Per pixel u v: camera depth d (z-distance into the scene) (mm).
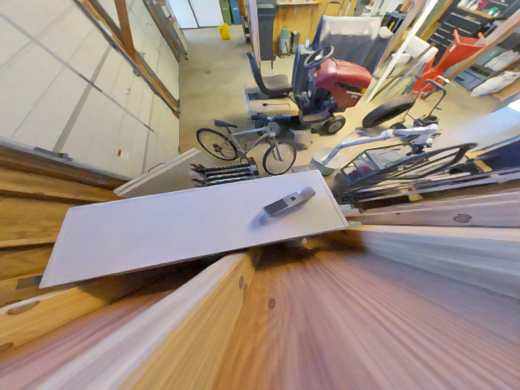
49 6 962
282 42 3348
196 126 2377
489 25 2566
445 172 1763
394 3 3675
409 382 83
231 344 135
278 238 301
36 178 758
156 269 443
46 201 768
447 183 1683
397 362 94
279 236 303
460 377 81
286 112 1675
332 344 116
